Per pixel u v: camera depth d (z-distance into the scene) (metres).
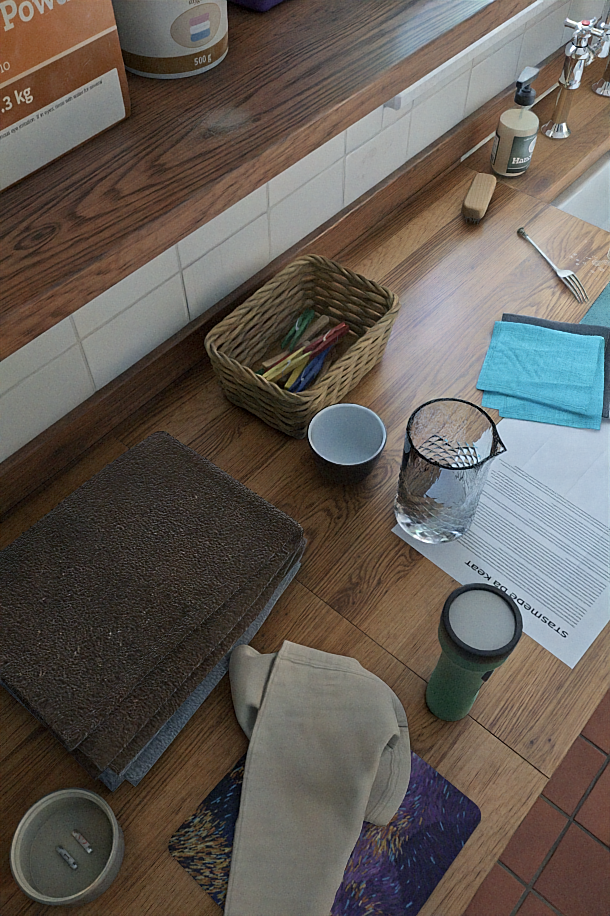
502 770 0.733
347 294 1.024
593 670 0.789
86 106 0.540
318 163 1.017
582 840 1.524
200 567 0.765
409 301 1.110
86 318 0.842
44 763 0.739
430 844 0.694
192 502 0.810
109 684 0.696
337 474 0.879
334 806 0.699
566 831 1.534
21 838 0.666
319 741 0.724
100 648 0.717
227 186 0.542
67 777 0.731
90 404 0.909
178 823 0.707
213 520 0.797
